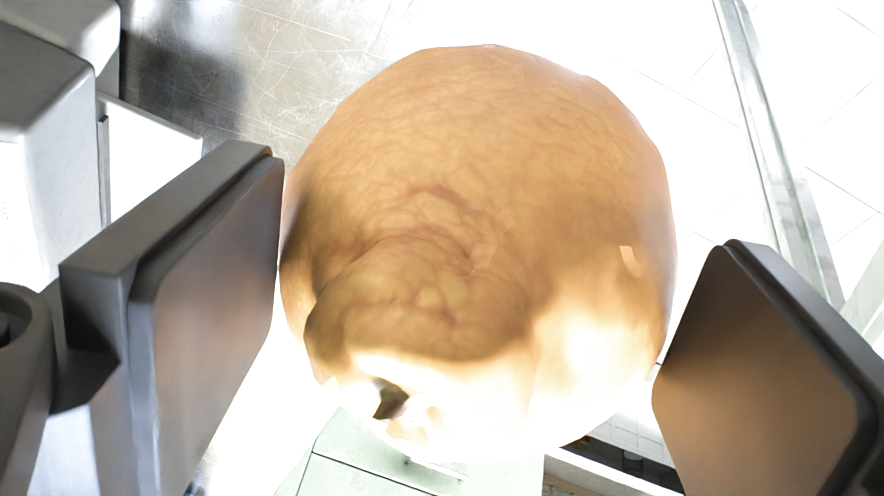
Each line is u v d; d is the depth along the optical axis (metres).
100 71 0.301
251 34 0.298
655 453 1.830
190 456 0.064
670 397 0.088
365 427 1.363
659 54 1.166
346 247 0.072
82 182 0.302
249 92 0.326
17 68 0.243
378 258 0.062
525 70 0.084
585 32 0.265
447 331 0.059
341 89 0.313
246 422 0.686
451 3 0.266
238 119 0.342
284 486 1.221
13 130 0.228
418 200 0.070
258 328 0.084
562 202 0.072
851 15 1.031
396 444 0.067
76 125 0.269
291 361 0.553
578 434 0.085
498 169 0.072
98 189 0.328
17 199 0.257
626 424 1.850
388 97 0.082
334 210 0.075
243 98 0.330
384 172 0.074
